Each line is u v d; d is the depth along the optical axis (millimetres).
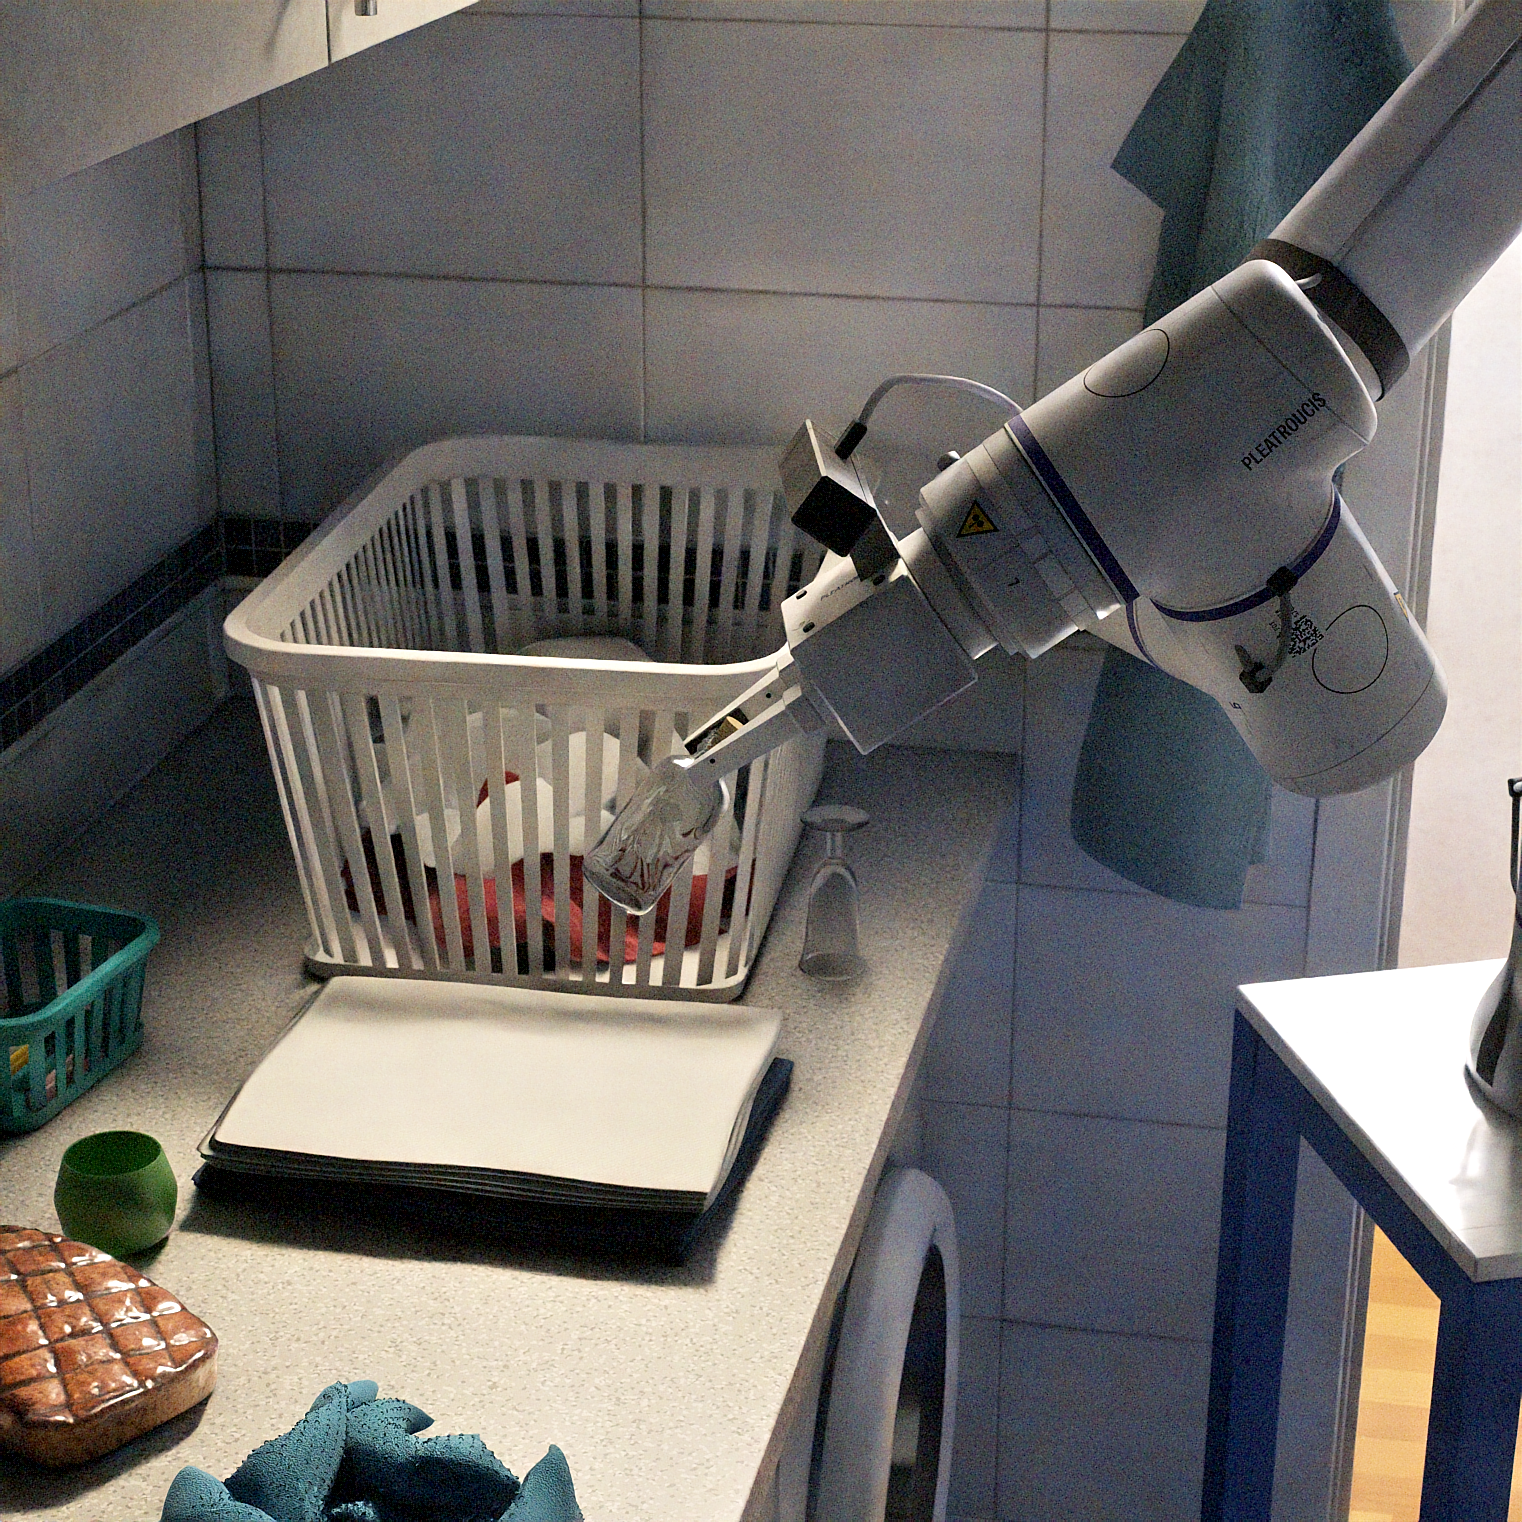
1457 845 3618
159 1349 1501
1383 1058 1949
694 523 2359
